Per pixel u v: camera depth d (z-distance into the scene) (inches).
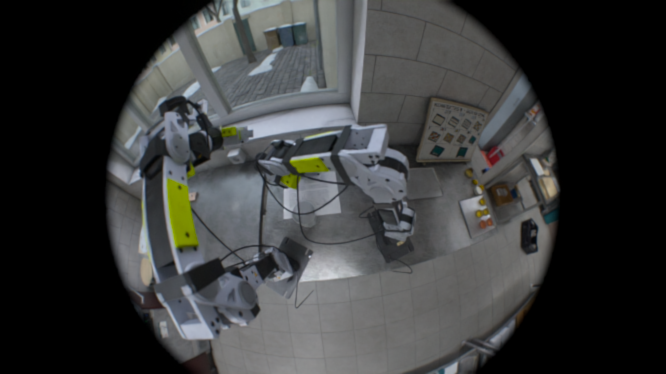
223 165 29.46
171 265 4.54
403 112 22.30
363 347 38.15
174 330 21.59
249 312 6.40
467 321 36.34
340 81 23.31
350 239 22.16
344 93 25.76
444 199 24.18
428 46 11.43
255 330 40.84
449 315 39.56
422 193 24.77
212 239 22.30
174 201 4.58
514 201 51.64
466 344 29.53
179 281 3.48
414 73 15.55
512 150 35.07
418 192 24.88
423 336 37.41
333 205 24.52
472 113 19.27
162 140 4.43
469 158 27.04
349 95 26.24
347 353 37.31
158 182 4.44
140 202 34.06
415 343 36.54
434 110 19.76
